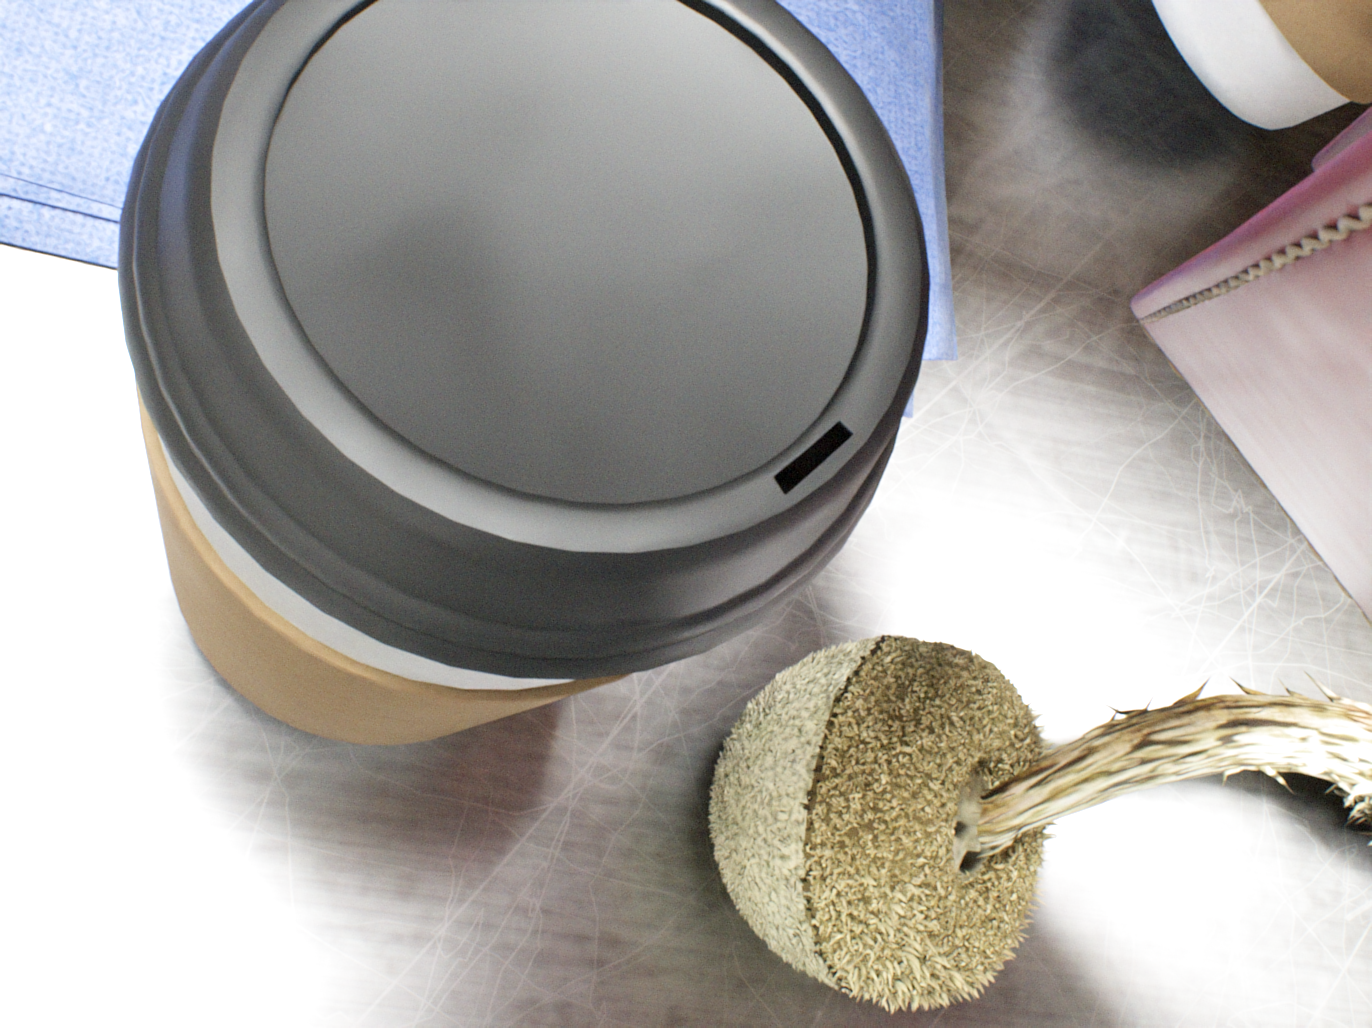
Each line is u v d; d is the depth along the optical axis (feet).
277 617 0.506
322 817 0.730
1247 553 0.921
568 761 0.771
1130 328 0.941
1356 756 0.824
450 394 0.428
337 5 0.447
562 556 0.416
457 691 0.516
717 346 0.453
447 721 0.583
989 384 0.901
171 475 0.507
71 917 0.688
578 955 0.747
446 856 0.742
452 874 0.740
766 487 0.434
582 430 0.434
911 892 0.665
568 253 0.450
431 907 0.734
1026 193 0.946
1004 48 0.971
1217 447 0.936
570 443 0.432
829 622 0.832
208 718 0.728
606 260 0.453
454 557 0.415
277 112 0.433
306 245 0.430
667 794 0.781
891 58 0.919
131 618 0.730
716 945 0.768
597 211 0.457
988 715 0.702
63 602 0.723
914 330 0.464
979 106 0.953
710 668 0.805
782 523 0.436
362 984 0.716
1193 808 0.865
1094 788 0.718
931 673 0.696
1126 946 0.830
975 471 0.883
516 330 0.439
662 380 0.445
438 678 0.503
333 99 0.445
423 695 0.514
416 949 0.727
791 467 0.561
